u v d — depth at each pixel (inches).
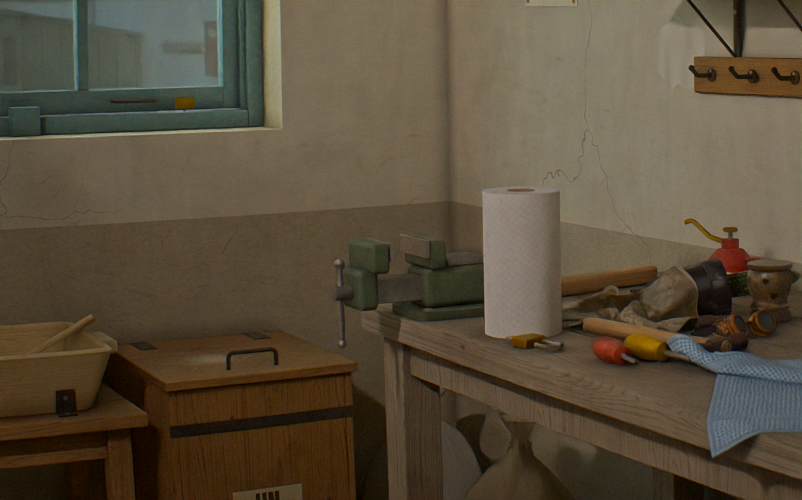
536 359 95.94
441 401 163.05
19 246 140.37
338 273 107.46
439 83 163.07
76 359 126.65
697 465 84.73
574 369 93.00
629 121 136.92
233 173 151.47
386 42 159.98
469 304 111.35
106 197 144.83
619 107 138.13
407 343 109.09
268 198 153.34
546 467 137.26
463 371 106.19
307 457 136.19
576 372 92.19
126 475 128.33
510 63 153.20
